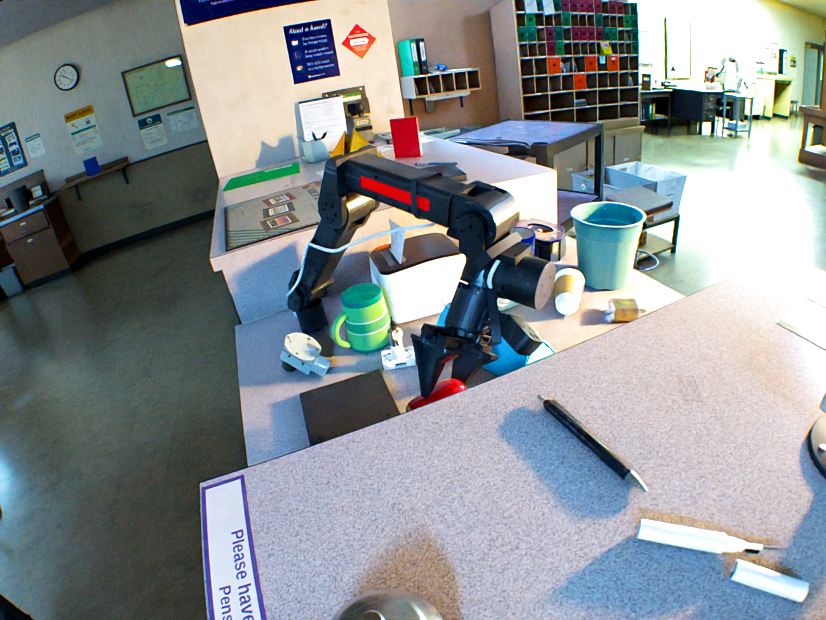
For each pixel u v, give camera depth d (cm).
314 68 175.4
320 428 67.4
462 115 381.8
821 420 32.2
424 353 57.2
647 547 28.0
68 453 199.3
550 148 164.6
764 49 776.9
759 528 26.5
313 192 126.0
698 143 605.3
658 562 26.7
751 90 817.1
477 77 345.3
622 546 28.5
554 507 32.6
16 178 430.1
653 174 292.5
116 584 134.0
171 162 507.7
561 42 338.6
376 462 39.5
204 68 158.7
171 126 487.7
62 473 186.5
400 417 44.1
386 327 85.2
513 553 29.9
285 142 186.2
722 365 42.5
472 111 383.2
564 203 216.7
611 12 339.2
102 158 469.5
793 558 23.4
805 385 37.1
